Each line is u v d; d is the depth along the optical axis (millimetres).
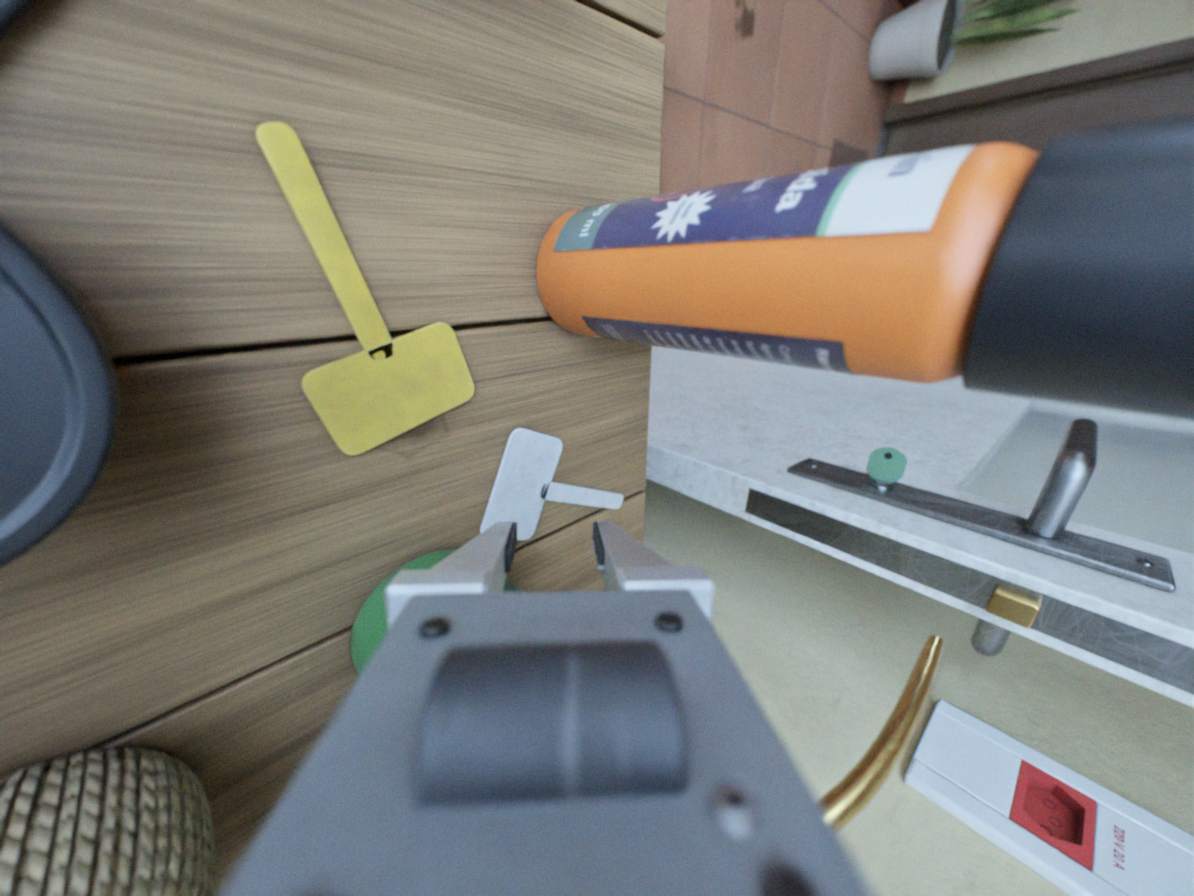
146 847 126
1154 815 236
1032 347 93
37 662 133
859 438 442
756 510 332
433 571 123
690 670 83
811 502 299
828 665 338
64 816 123
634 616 100
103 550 136
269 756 191
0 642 127
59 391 92
